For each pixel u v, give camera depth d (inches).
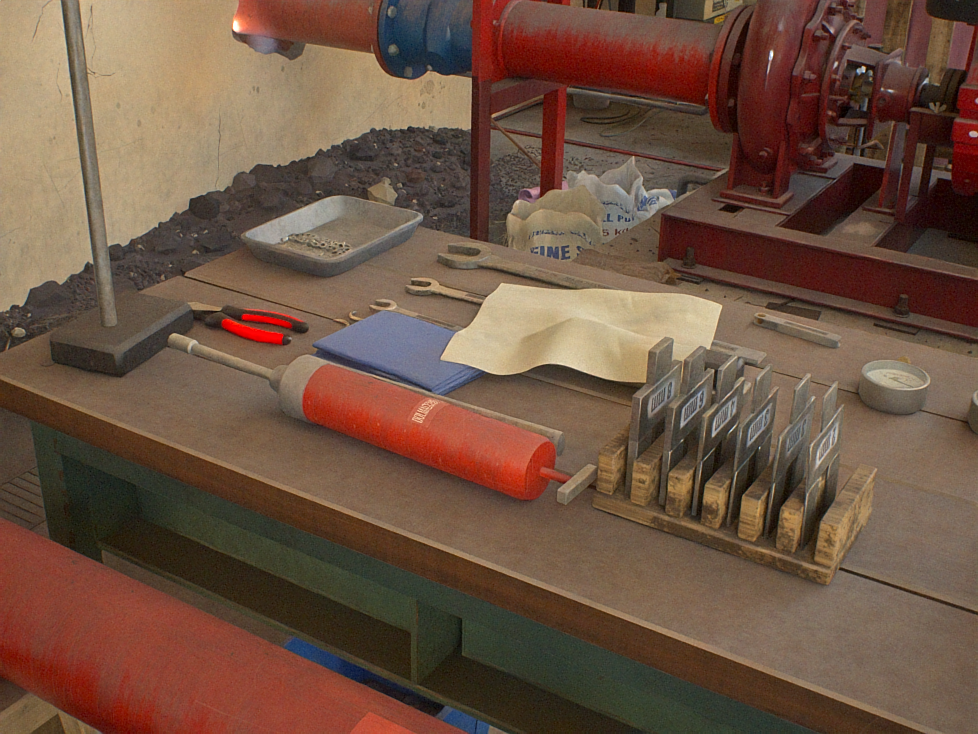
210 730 33.49
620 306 54.45
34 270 136.33
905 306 114.21
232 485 42.29
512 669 44.35
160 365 48.79
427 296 55.56
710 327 52.25
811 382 48.56
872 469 38.50
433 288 55.67
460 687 44.53
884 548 38.27
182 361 49.15
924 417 46.12
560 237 138.47
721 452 39.75
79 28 43.75
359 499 40.28
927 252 132.76
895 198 126.85
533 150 195.58
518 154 193.61
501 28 138.37
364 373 45.23
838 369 49.58
